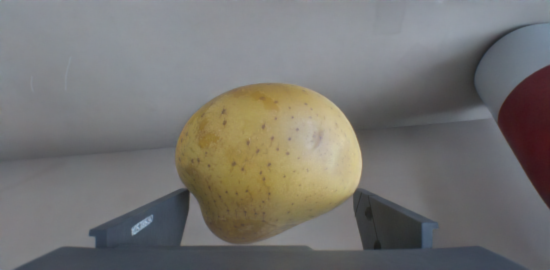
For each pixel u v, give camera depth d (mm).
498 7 212
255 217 128
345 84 259
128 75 254
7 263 243
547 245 201
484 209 224
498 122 222
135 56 241
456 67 248
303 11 216
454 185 242
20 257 245
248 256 65
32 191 294
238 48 236
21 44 232
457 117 285
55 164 316
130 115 284
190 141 127
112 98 270
